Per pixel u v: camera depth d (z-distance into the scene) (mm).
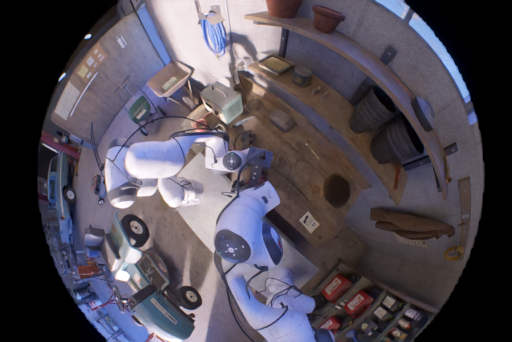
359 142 445
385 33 125
